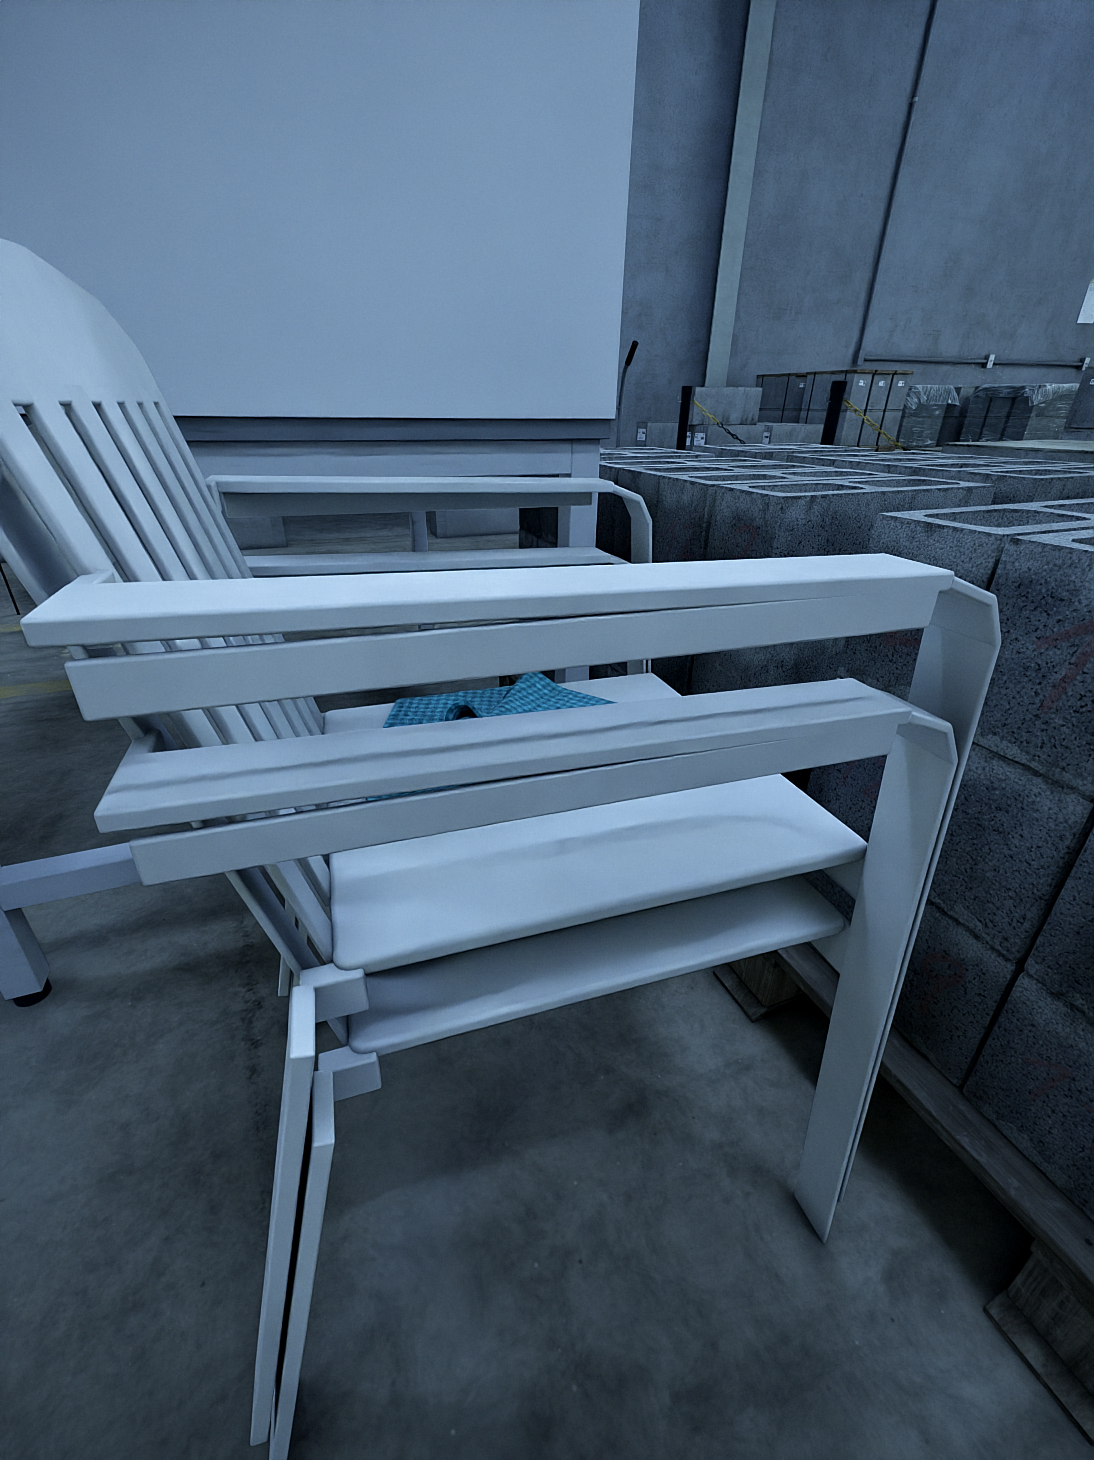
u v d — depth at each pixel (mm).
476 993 472
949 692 405
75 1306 654
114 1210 728
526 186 741
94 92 591
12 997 952
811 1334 638
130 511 359
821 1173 674
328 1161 390
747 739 342
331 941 414
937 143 4445
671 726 339
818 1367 617
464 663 273
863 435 3988
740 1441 573
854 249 4546
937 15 4098
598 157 755
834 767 793
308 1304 450
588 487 703
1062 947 578
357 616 250
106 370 411
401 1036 441
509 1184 753
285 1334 479
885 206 4497
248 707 431
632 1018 955
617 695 762
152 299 664
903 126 4310
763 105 3942
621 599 282
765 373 4696
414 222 716
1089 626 518
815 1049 914
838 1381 609
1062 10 4380
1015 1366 621
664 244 4066
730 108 3882
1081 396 2310
